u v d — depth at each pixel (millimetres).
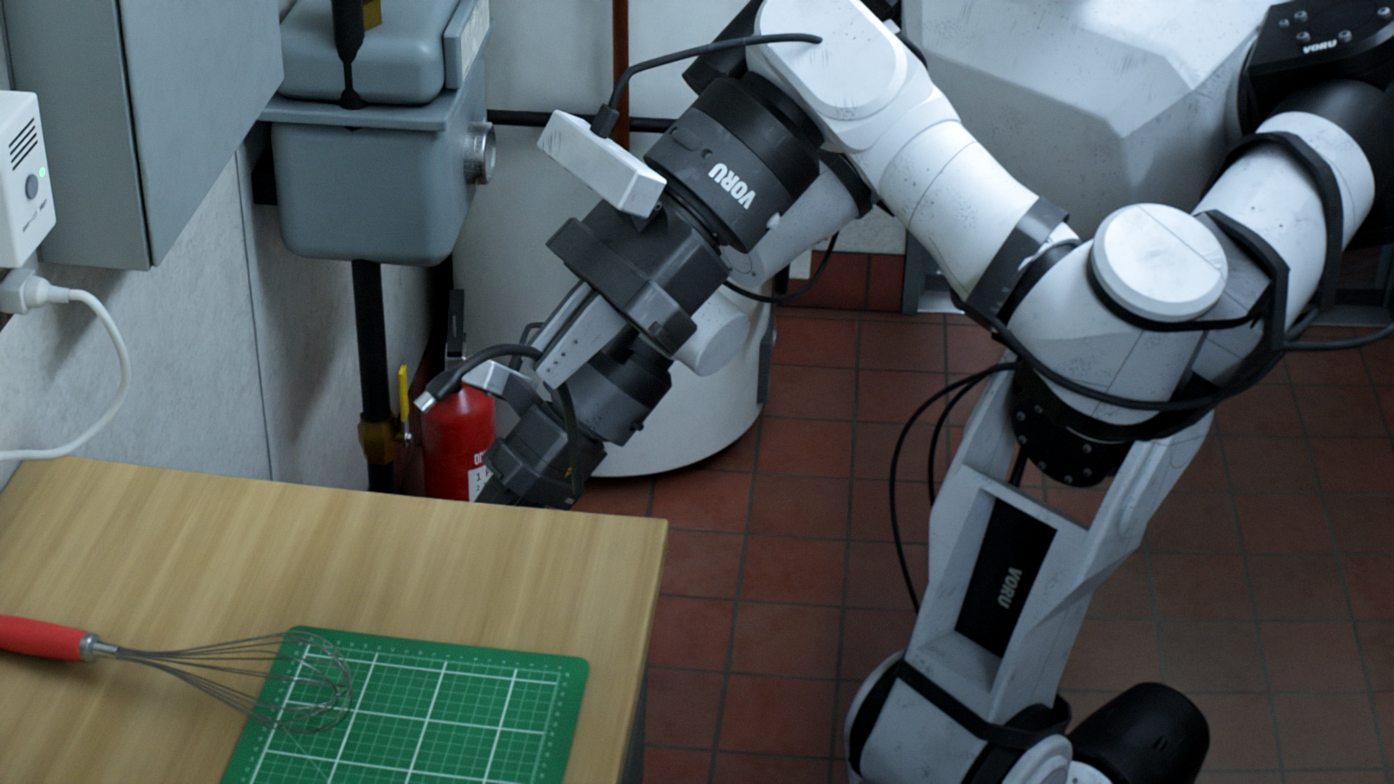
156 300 1813
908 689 1474
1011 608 1456
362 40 1970
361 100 1992
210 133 1624
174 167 1539
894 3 1354
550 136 1099
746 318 1501
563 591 1319
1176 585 2462
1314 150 998
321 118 1994
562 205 2630
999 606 1466
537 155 2617
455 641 1277
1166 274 917
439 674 1242
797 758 2253
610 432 1503
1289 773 2080
